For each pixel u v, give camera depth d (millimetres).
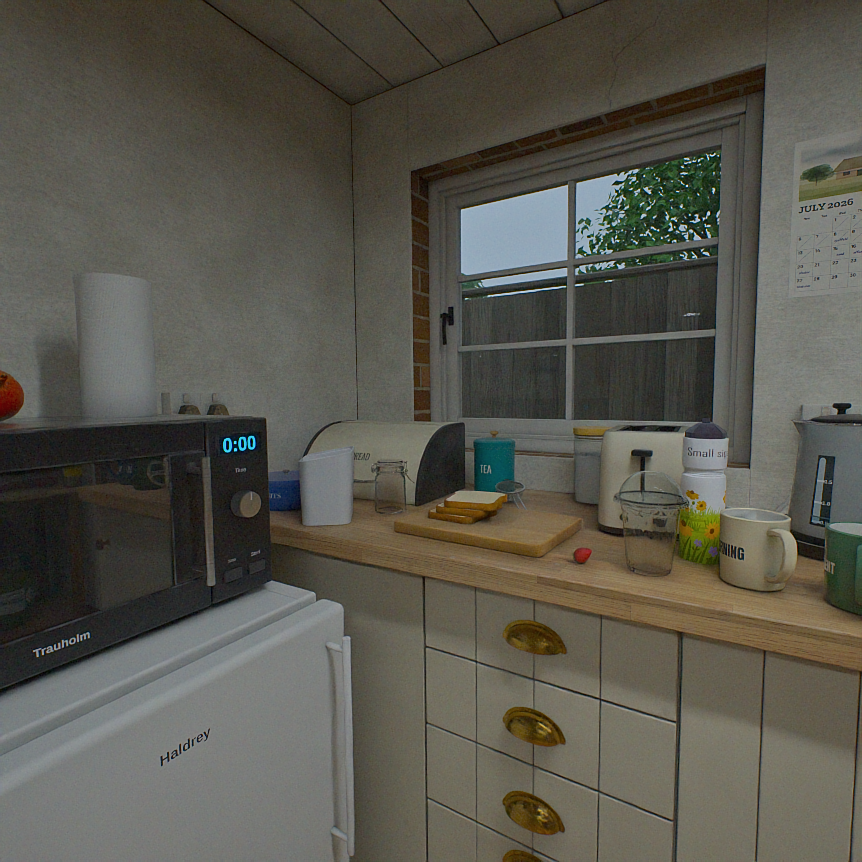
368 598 968
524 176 1478
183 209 1165
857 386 1008
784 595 652
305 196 1478
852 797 590
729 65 1083
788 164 1042
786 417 1074
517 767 822
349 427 1422
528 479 1395
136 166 1074
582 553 771
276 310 1401
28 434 553
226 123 1251
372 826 1005
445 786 902
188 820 583
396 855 976
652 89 1165
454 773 890
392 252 1583
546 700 787
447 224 1634
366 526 1015
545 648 758
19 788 444
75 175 978
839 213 1003
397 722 951
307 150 1478
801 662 607
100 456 615
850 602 596
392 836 978
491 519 972
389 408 1633
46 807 462
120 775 517
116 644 665
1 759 461
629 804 732
